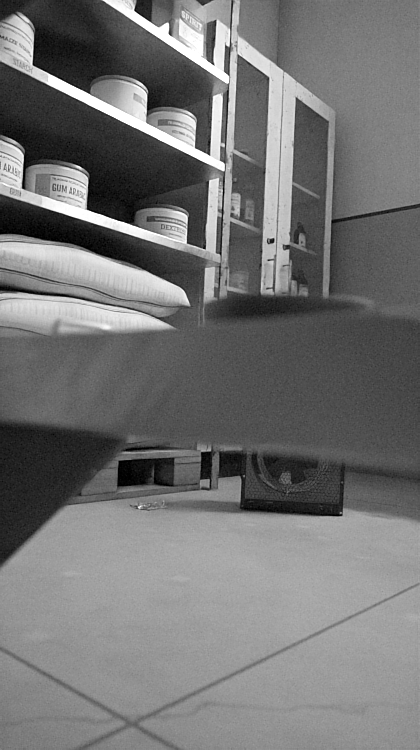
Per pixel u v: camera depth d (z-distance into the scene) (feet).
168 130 7.050
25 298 5.577
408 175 9.738
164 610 3.005
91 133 6.438
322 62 10.944
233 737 1.890
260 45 11.214
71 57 6.953
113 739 1.848
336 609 3.138
